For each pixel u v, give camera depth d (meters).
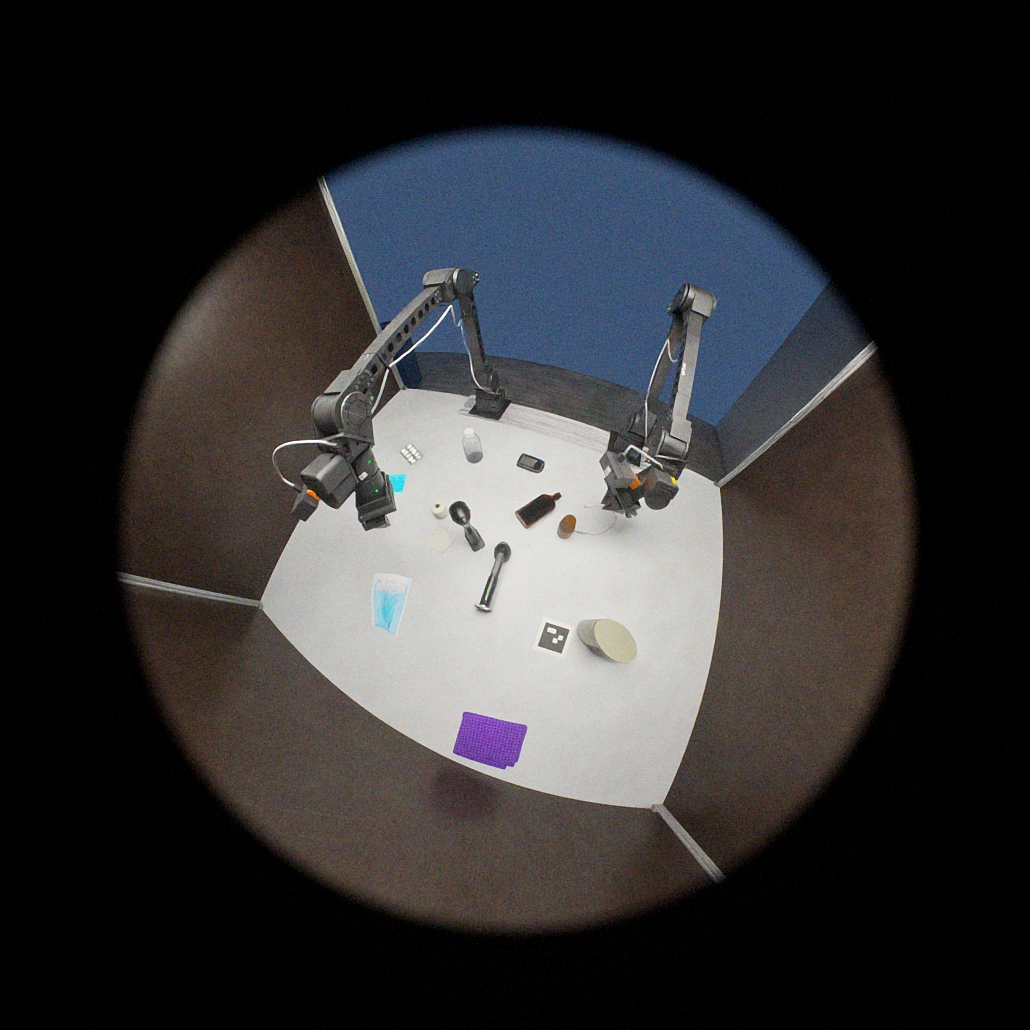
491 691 0.517
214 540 0.377
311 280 0.338
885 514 0.140
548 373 2.439
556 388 2.310
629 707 0.488
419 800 0.262
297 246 0.239
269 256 0.201
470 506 0.718
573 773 0.418
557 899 0.116
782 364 1.057
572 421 0.844
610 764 0.423
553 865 0.180
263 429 0.449
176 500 0.250
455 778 0.367
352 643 0.548
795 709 0.209
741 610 0.481
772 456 0.476
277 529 0.610
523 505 0.719
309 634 0.546
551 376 2.412
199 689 0.161
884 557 0.135
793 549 0.356
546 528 0.690
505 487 0.744
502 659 0.551
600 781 0.403
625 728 0.464
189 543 0.300
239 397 0.338
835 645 0.187
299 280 0.309
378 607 0.586
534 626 0.585
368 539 0.675
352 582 0.620
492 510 0.712
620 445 0.746
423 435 0.843
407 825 0.196
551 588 0.623
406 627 0.577
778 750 0.194
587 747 0.449
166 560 0.239
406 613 0.592
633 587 0.620
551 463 0.781
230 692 0.213
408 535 0.681
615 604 0.603
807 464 0.339
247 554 0.501
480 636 0.574
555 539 0.677
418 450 0.812
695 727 0.434
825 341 0.603
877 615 0.127
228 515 0.411
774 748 0.204
